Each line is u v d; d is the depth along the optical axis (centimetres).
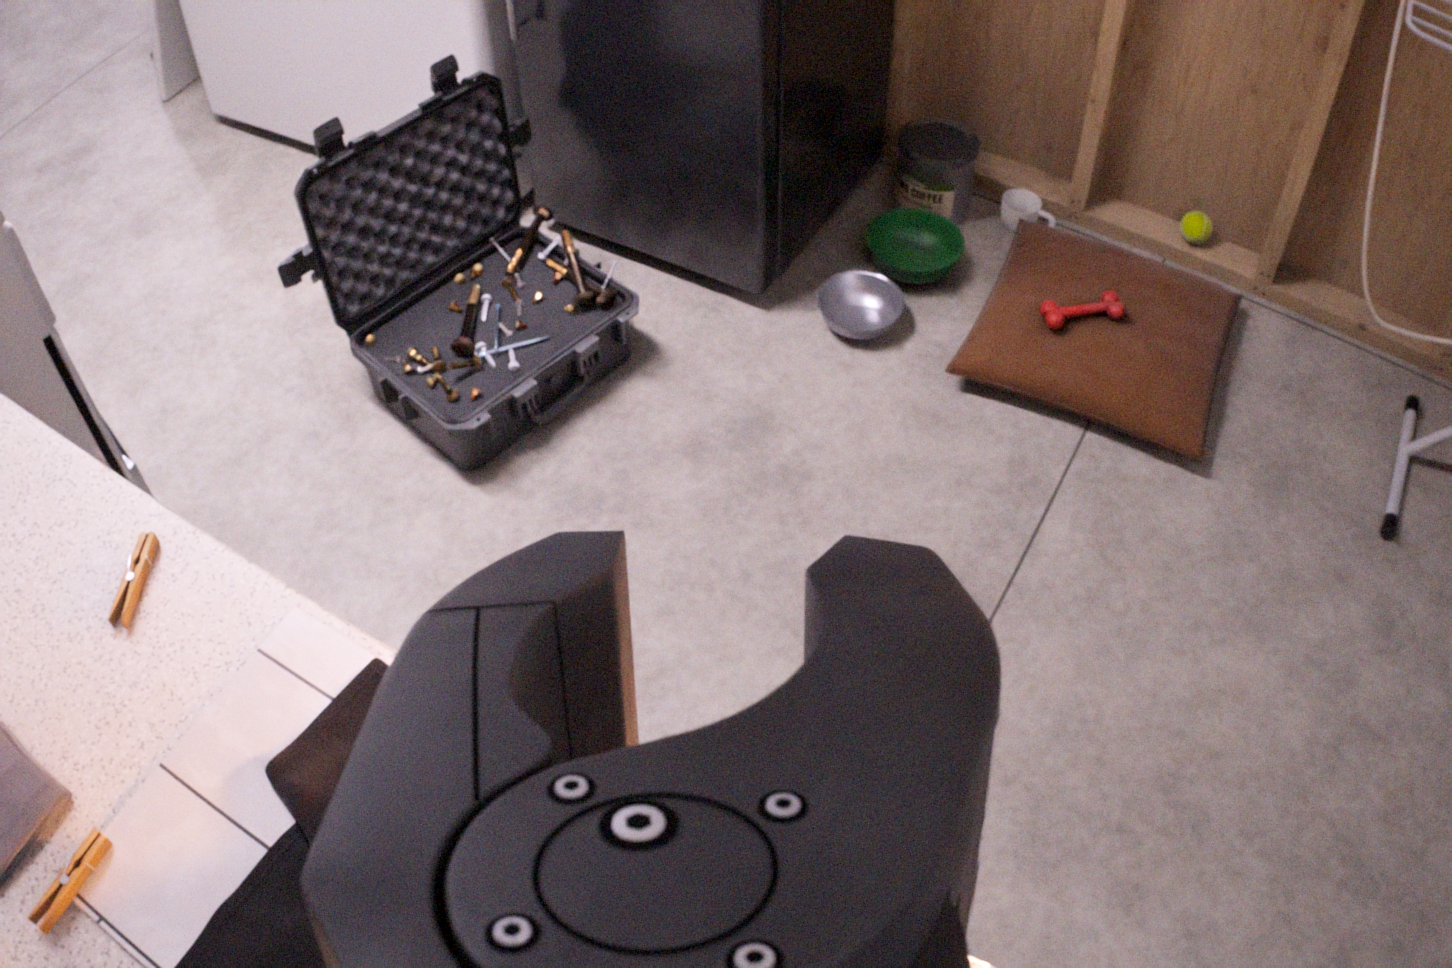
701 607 180.2
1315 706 165.2
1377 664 169.0
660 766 13.2
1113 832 154.8
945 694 14.3
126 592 73.4
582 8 188.5
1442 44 128.1
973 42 227.9
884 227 228.4
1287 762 159.6
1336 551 183.0
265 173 253.7
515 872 11.6
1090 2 207.4
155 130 269.2
